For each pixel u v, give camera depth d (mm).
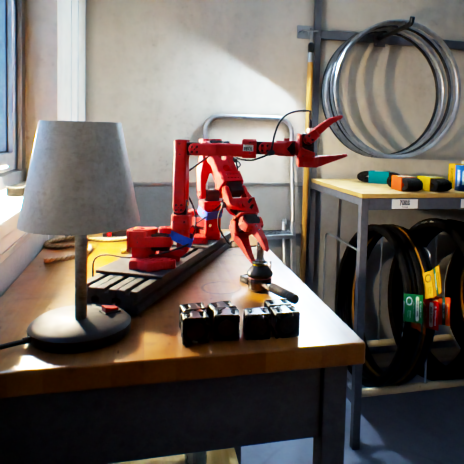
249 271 984
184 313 751
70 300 906
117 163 721
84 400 688
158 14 2236
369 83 2502
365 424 2080
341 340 760
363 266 1867
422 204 1912
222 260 1215
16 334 752
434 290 1848
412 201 1900
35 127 1492
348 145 2393
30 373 642
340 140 2403
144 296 869
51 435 681
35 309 857
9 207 989
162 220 2298
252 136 2375
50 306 873
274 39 2370
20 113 1443
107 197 699
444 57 2369
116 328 735
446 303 1818
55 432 682
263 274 972
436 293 1832
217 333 760
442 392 2357
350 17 2455
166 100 2269
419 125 2584
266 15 2354
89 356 686
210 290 983
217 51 2310
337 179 2405
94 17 2172
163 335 762
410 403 2253
